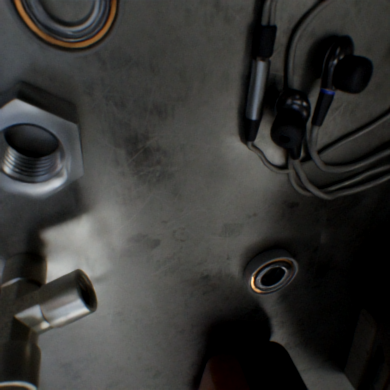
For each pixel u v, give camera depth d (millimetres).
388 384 194
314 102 143
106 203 141
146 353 212
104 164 131
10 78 105
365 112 154
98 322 182
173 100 125
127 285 172
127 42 109
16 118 97
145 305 185
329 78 127
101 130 123
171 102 125
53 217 138
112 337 193
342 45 122
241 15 115
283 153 154
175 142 134
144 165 136
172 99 124
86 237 148
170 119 128
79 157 109
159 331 203
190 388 255
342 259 216
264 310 223
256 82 124
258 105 128
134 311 185
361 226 202
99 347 194
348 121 154
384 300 257
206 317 209
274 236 184
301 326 250
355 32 130
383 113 157
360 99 149
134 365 215
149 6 105
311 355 284
